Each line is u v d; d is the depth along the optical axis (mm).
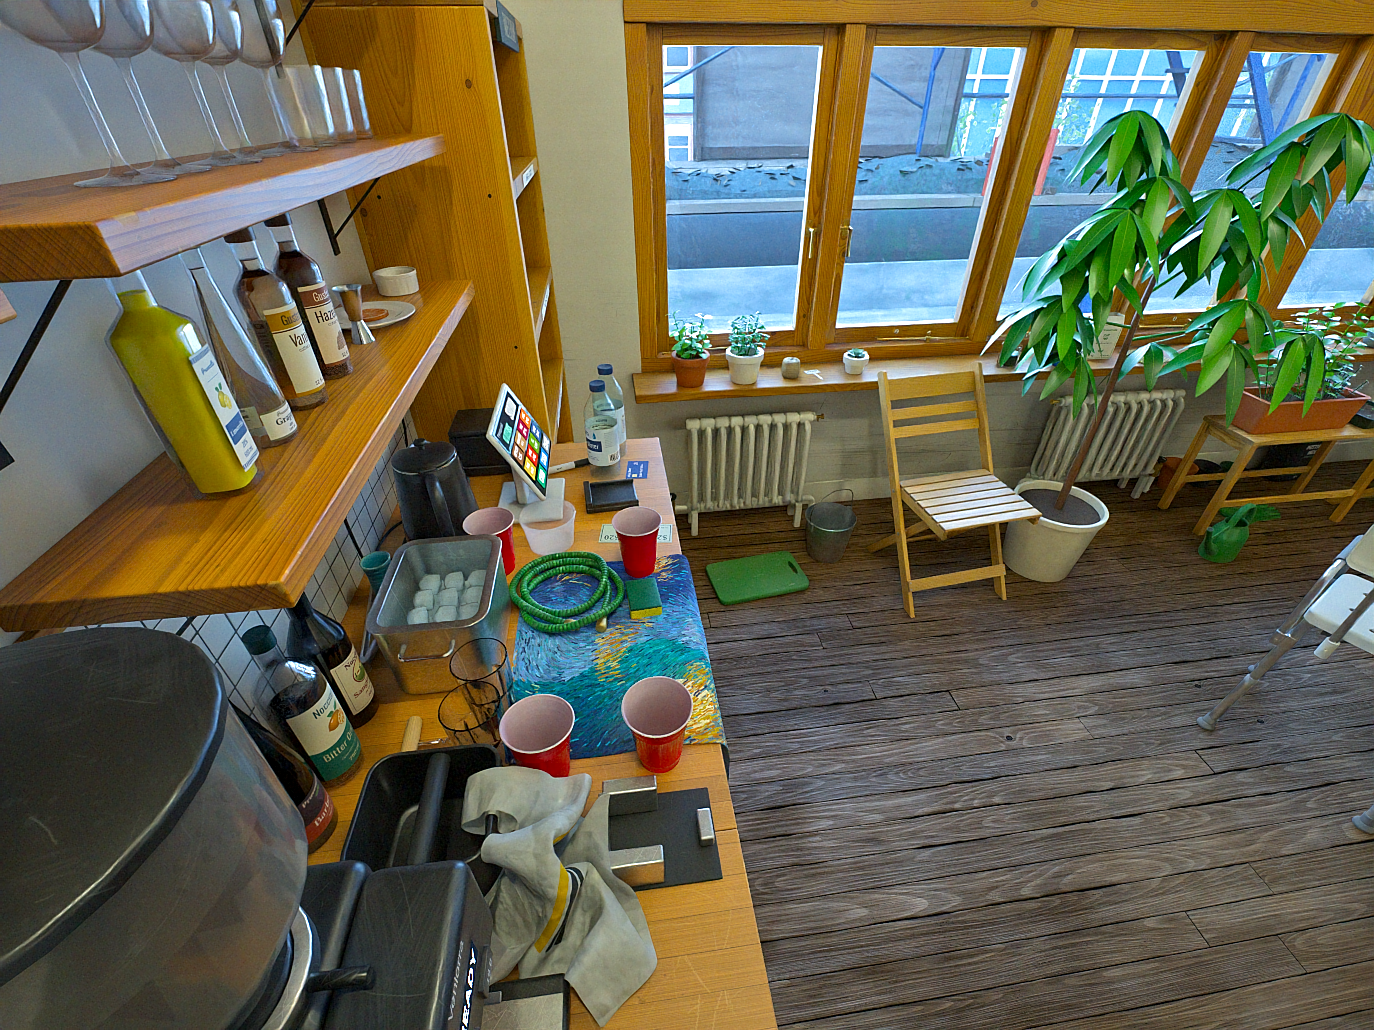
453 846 748
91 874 198
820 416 2597
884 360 2618
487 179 1288
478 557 1055
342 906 403
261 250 936
